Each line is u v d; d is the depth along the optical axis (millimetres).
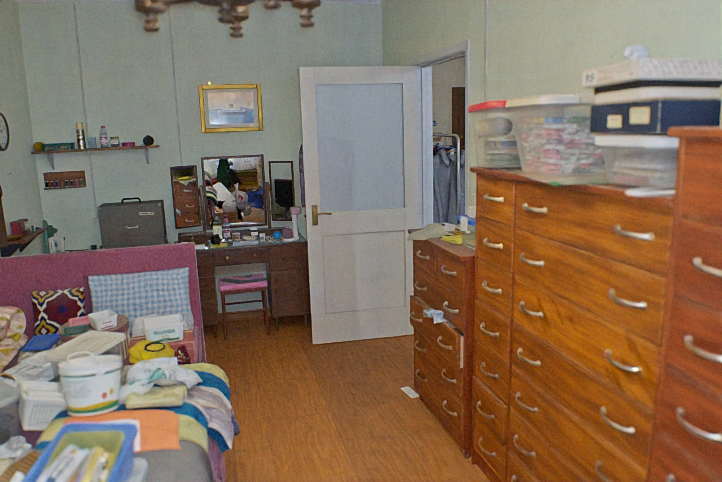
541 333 2024
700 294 1260
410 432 3036
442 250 2718
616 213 1582
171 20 4333
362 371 3819
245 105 4594
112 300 2976
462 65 8093
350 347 4241
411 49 4122
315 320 4265
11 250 3448
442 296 2845
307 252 4504
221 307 4875
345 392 3523
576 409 1842
